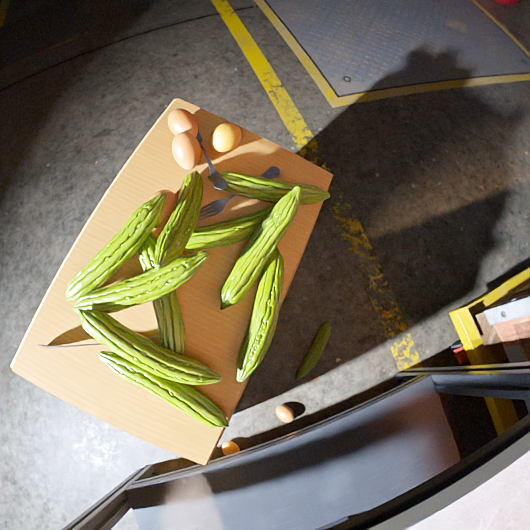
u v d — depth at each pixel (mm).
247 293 460
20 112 1262
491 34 1451
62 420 871
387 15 1450
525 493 194
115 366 374
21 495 789
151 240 413
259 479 624
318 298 982
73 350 390
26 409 877
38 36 1463
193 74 1283
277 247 462
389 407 665
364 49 1341
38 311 388
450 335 938
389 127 1184
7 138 1215
